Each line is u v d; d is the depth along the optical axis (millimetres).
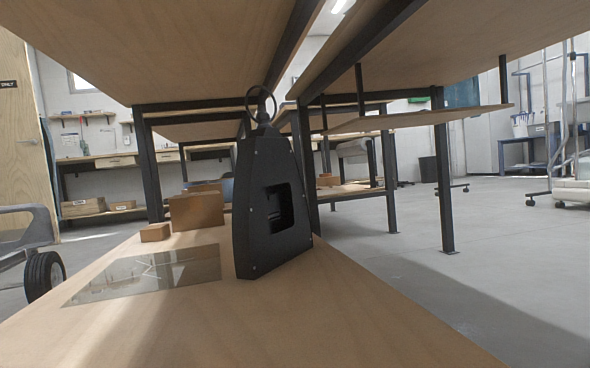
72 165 4652
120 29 824
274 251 692
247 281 629
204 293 590
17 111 3155
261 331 428
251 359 367
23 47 3131
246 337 417
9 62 3118
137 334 458
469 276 1324
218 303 537
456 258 1558
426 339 367
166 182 4925
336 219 2972
